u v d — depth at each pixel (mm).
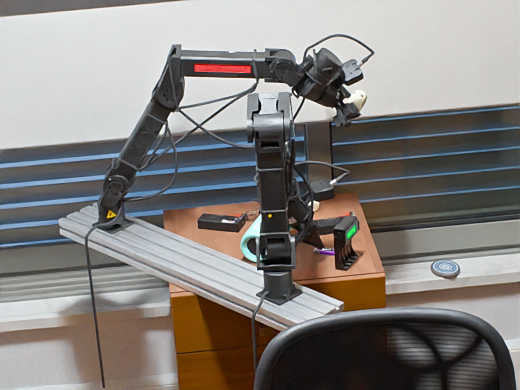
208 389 3388
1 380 3875
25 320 3782
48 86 3518
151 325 3848
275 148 3013
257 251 3128
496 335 2562
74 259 3956
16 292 3871
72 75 3512
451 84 3613
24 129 3558
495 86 3626
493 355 2586
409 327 2601
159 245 3422
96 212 3585
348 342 2605
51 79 3511
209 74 3335
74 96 3534
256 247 3129
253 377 3385
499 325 3948
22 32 3455
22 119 3547
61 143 3582
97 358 3875
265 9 3488
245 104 3584
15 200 3893
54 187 3869
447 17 3539
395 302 3888
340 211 3606
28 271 3968
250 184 5298
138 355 3882
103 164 3858
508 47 3586
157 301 3824
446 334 2596
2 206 5252
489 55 3590
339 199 3665
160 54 3510
